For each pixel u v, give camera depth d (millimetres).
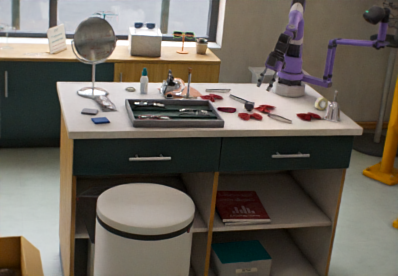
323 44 5200
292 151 2914
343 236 3872
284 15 5038
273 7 4995
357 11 5172
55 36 4478
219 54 5022
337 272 3517
